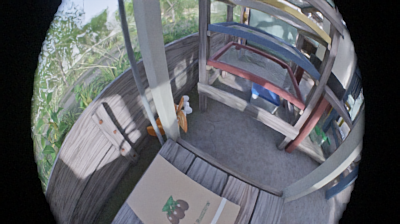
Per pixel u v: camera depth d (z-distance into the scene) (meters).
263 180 0.453
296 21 0.227
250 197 0.275
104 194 0.331
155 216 0.214
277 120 0.441
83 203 0.188
